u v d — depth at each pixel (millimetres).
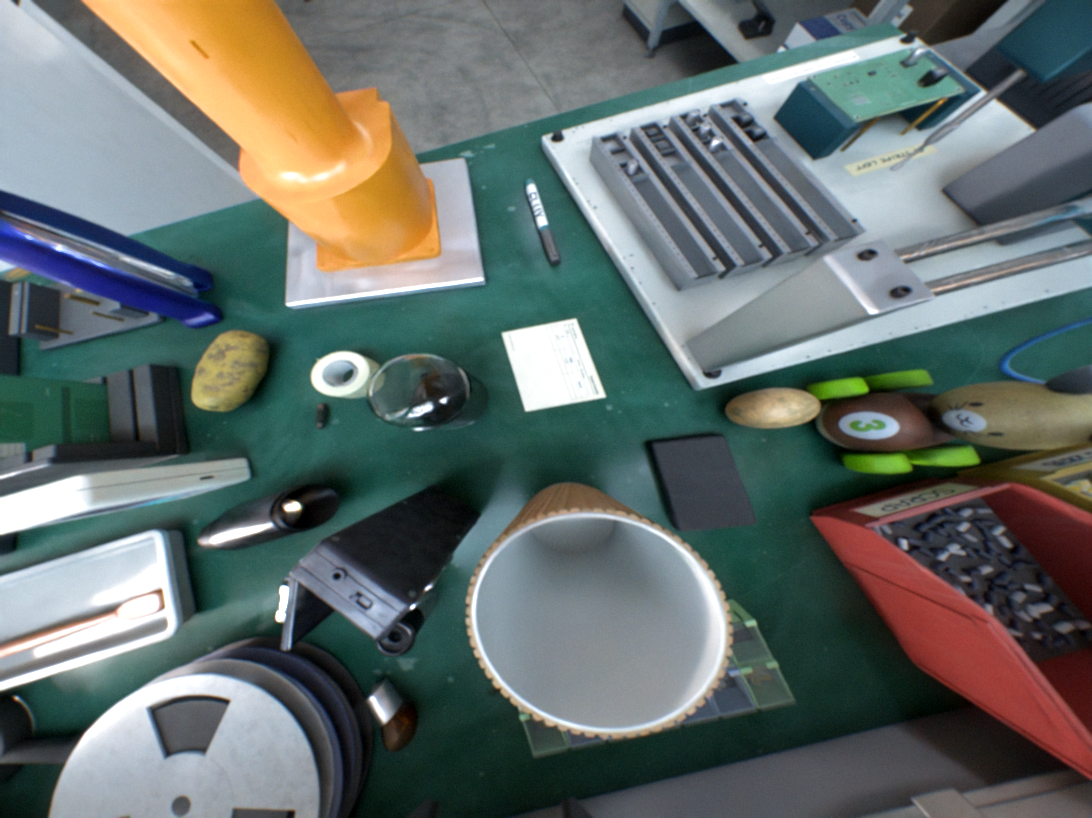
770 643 182
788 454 207
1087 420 123
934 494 170
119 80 825
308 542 219
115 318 268
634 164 227
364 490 224
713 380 209
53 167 530
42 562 231
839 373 217
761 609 187
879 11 691
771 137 230
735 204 224
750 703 163
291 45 139
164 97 1541
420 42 1482
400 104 1389
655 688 100
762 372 209
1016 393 136
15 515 147
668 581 128
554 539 203
